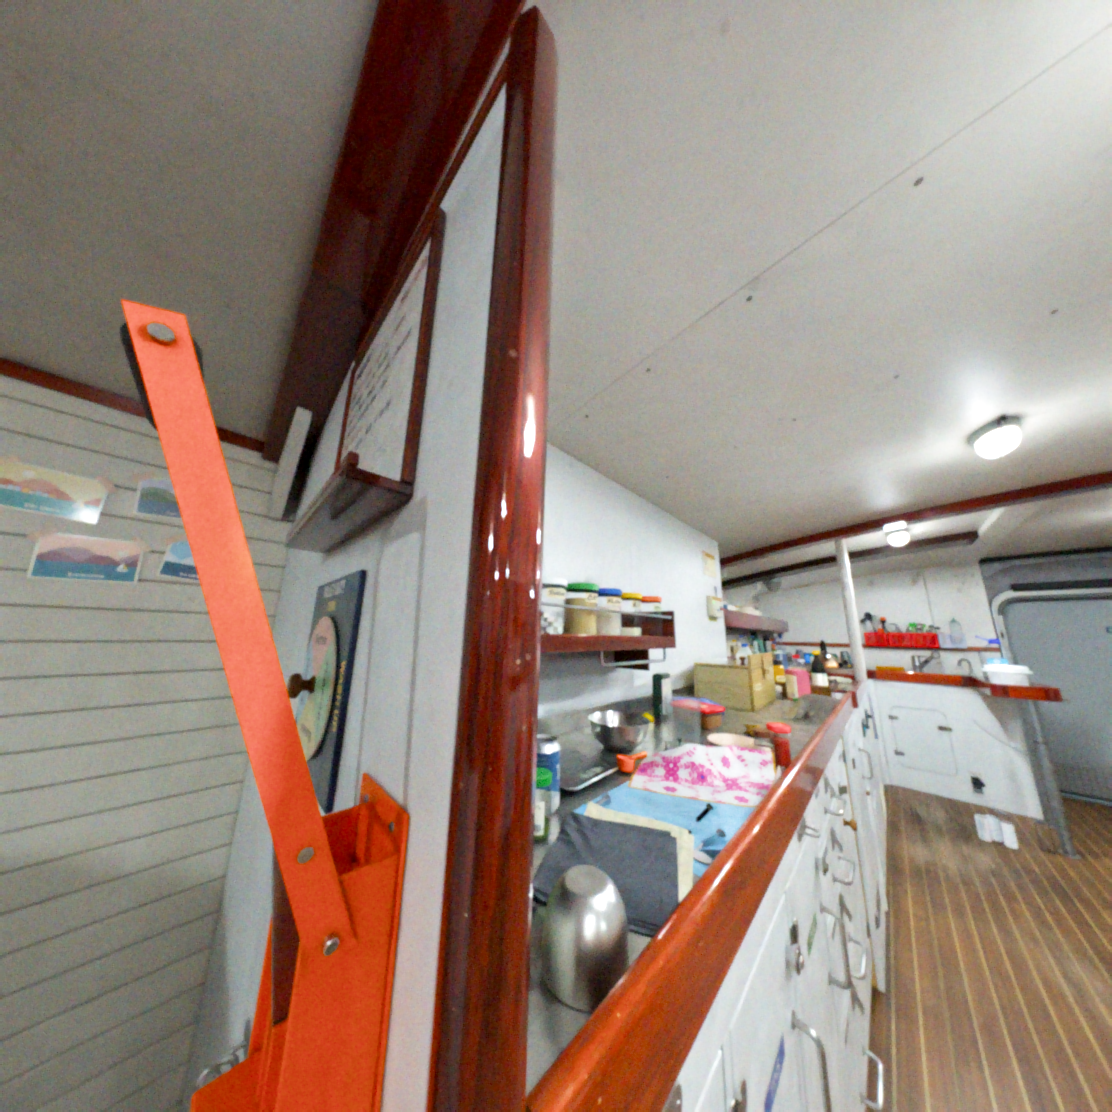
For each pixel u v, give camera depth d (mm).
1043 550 2883
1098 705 2715
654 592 1560
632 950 321
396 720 284
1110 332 844
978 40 427
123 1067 717
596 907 295
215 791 862
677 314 754
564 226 589
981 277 707
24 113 436
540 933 338
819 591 4023
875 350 874
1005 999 1164
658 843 466
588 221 584
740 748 766
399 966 219
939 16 409
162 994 764
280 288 647
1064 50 436
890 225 613
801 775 685
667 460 1312
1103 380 1002
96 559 773
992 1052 1012
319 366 751
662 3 393
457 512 266
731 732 1071
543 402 246
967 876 1773
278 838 185
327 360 739
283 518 1033
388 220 524
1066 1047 1029
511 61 304
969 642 3163
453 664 233
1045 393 1050
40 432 742
